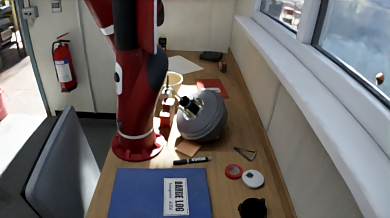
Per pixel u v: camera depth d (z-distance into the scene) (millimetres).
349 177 277
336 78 446
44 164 542
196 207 632
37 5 1517
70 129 726
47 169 545
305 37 597
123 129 760
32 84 2698
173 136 926
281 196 681
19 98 2379
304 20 585
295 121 656
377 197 230
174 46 1793
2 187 1335
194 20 1679
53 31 1656
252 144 915
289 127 695
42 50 1742
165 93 987
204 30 1725
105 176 721
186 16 1659
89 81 1917
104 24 718
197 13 1648
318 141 522
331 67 467
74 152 742
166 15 1649
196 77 1401
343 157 297
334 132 343
